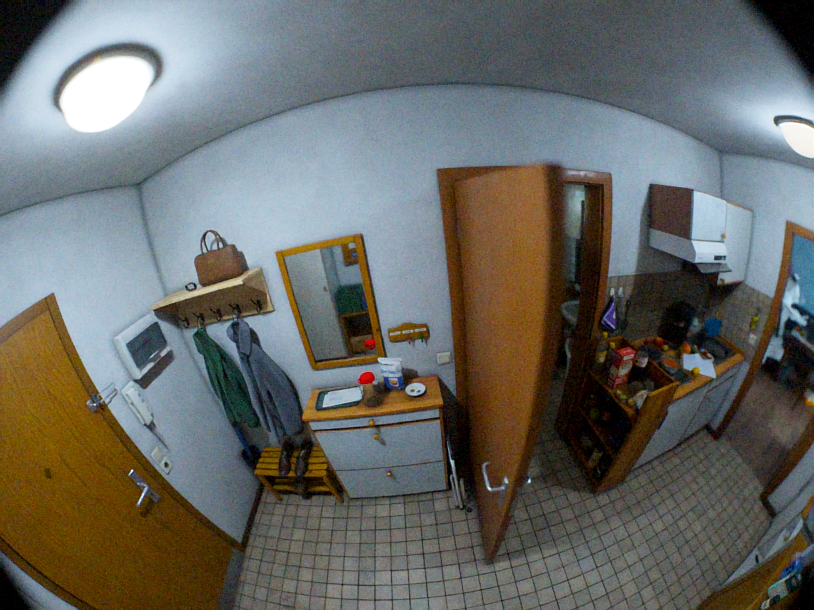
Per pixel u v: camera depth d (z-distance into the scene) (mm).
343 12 346
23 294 278
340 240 1221
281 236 1204
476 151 1079
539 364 525
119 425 767
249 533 1487
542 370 532
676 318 1373
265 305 1338
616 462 1289
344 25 405
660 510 1126
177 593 598
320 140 1016
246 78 530
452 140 1053
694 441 1459
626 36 298
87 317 666
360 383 1353
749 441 1071
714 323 1347
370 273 1322
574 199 2327
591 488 1530
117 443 712
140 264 1041
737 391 1156
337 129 1000
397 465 1609
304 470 1613
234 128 902
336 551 1421
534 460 1902
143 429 928
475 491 1593
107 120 223
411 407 1375
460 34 499
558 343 2785
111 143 413
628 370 1345
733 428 1304
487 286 863
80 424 523
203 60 336
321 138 1012
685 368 1257
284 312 1383
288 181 1089
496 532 980
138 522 641
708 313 1514
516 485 744
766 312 839
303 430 1785
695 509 962
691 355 1318
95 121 192
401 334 1465
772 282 746
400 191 1154
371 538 1513
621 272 1376
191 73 362
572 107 949
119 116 249
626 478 1486
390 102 957
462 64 717
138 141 534
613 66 509
